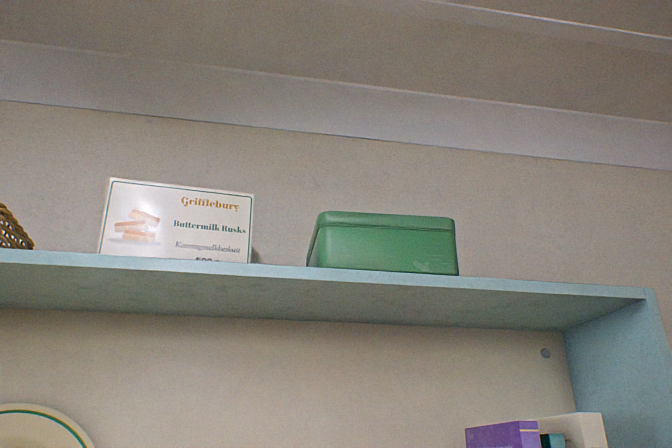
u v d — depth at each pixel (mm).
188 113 1014
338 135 1064
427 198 1047
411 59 973
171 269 663
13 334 796
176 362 824
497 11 867
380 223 747
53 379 781
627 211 1131
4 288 720
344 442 824
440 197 1054
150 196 752
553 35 914
